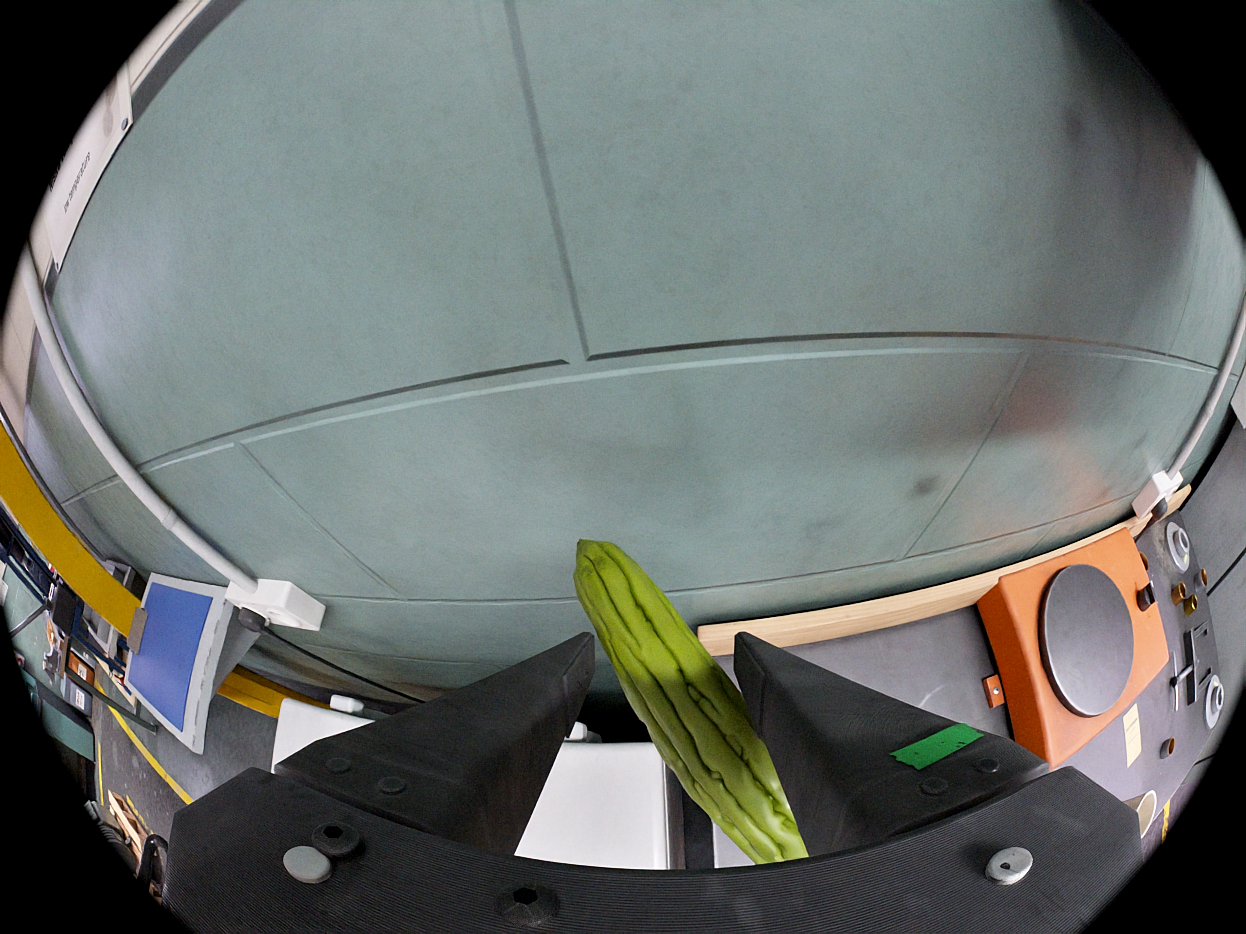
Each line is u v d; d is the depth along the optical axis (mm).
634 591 160
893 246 135
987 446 227
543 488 245
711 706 123
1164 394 174
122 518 294
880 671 402
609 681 657
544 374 183
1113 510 340
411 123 98
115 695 905
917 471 245
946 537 323
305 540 296
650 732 129
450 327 161
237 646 435
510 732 71
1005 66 61
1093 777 189
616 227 134
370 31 66
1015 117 78
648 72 93
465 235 132
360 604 405
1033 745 250
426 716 71
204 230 101
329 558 320
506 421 203
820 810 54
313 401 184
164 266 103
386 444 212
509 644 488
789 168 116
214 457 212
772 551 315
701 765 113
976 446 227
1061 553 367
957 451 231
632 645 142
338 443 209
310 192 107
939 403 199
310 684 1124
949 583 388
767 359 179
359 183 110
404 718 68
